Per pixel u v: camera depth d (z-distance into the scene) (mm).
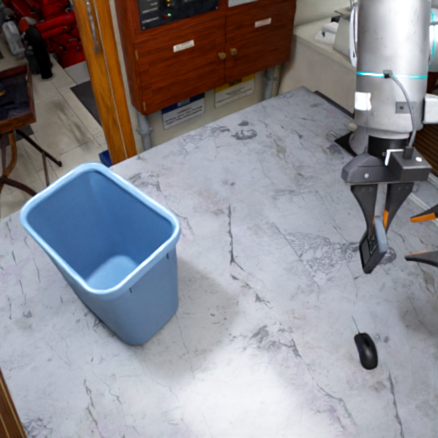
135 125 1675
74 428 674
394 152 466
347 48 1631
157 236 730
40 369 747
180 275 906
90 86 2876
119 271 907
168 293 729
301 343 799
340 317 837
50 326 812
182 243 966
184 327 822
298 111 1334
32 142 2068
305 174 1129
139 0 1181
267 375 754
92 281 887
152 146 1824
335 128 1276
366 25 440
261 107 1345
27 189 1718
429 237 981
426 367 753
